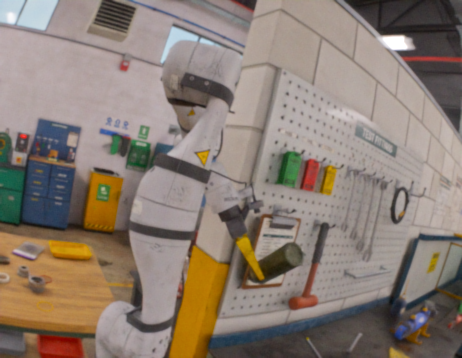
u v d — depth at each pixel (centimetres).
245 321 100.8
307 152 98.0
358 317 135.4
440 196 194.6
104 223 437.2
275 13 86.8
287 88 88.9
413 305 192.2
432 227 197.0
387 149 127.4
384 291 163.6
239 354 89.4
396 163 134.9
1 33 313.4
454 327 137.5
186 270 394.2
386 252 146.8
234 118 95.4
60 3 355.1
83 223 431.8
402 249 160.2
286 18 86.9
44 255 125.4
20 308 78.1
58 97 392.7
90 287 113.7
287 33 88.1
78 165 430.1
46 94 381.0
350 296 139.3
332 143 104.3
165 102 488.9
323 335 112.2
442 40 380.1
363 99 114.7
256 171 89.0
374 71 117.1
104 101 434.1
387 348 103.1
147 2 432.2
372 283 145.3
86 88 414.1
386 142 126.0
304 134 95.9
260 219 87.8
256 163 89.6
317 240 103.6
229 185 72.6
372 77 117.4
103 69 422.0
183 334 98.4
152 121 483.4
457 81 492.0
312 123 97.1
